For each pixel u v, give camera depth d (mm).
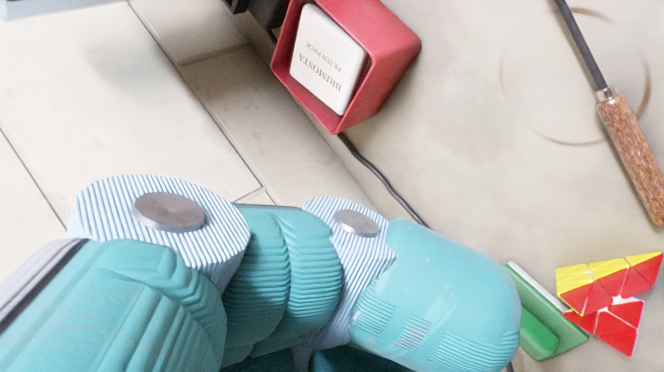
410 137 492
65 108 476
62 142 459
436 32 411
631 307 347
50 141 455
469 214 481
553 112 368
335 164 598
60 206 432
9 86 462
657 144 325
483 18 374
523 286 449
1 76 463
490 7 366
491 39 378
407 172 519
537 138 388
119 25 551
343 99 443
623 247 377
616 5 305
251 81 600
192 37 591
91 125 480
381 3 433
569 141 369
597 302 353
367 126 532
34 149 445
